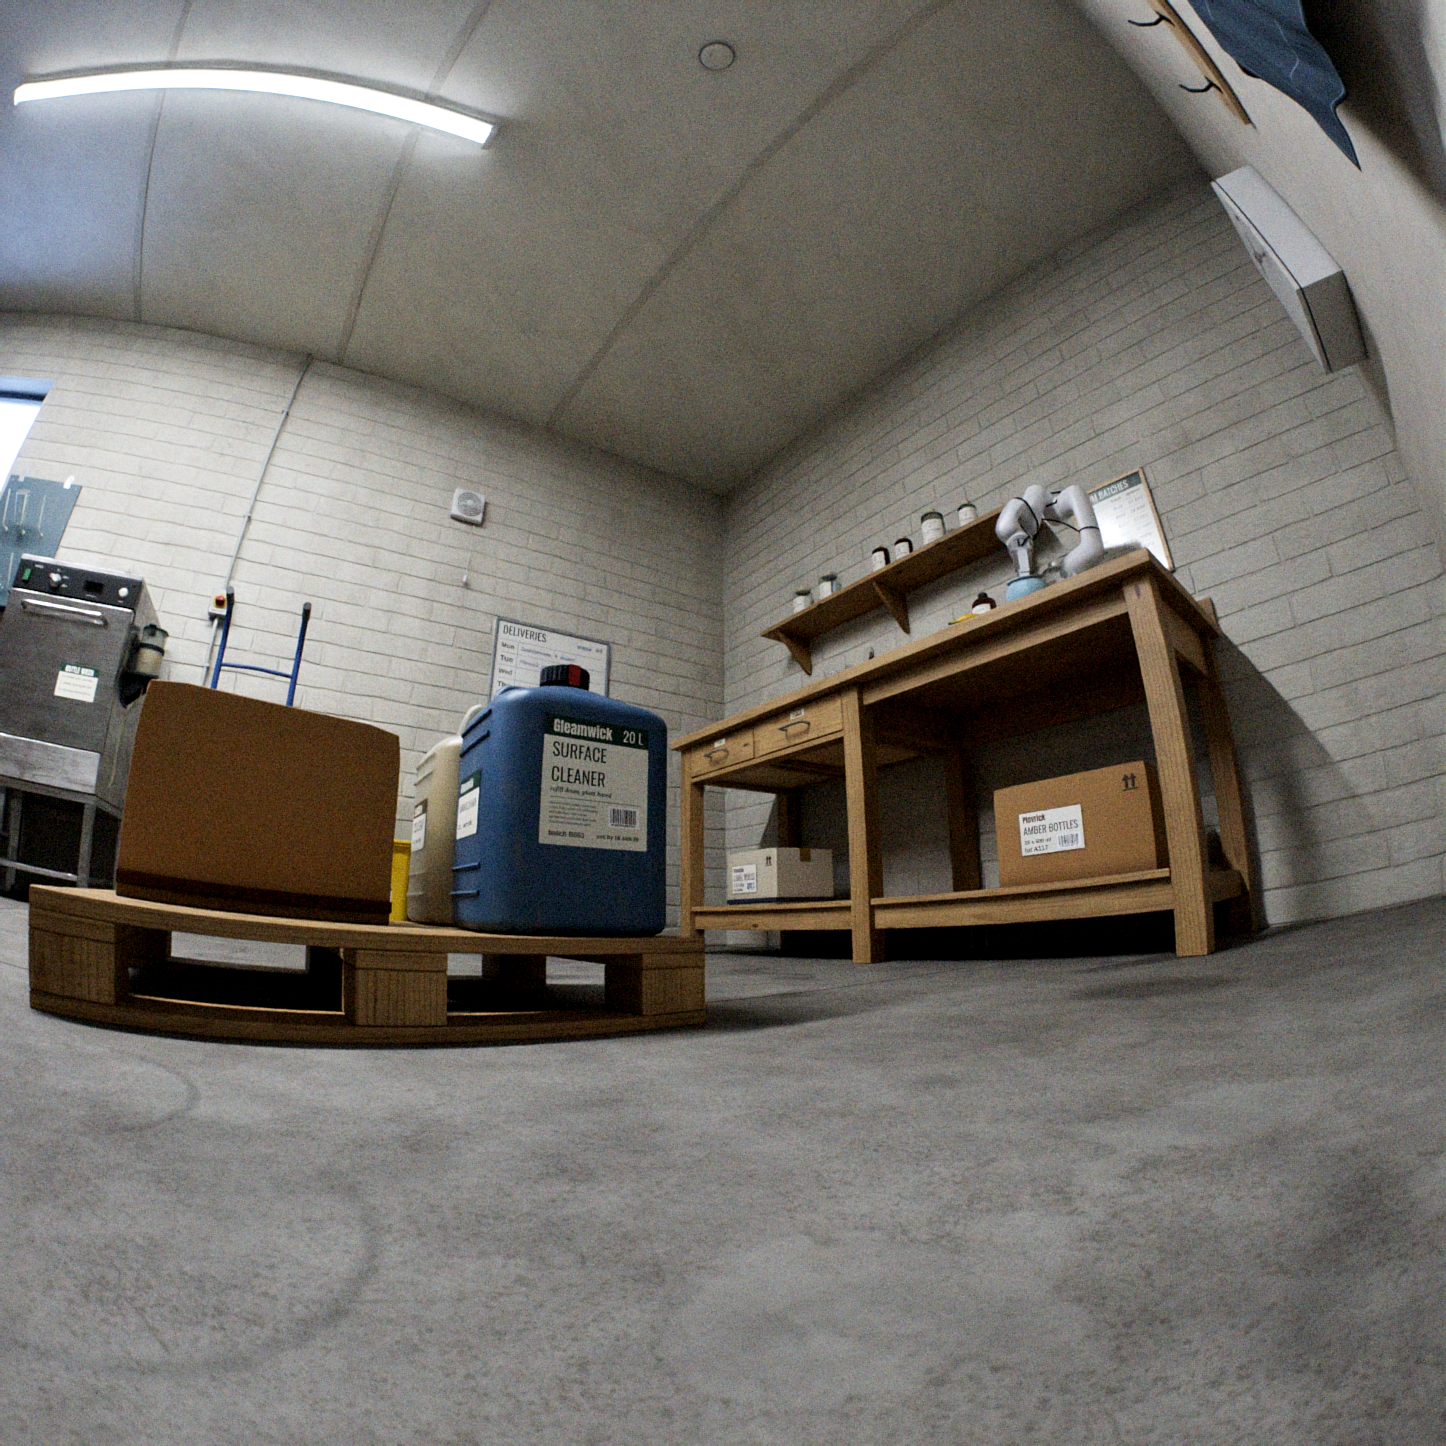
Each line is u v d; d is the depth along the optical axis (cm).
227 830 69.7
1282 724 145.1
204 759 69.0
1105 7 79.8
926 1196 26.5
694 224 221.2
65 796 137.3
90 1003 39.9
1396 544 116.7
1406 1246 8.1
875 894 187.9
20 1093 18.8
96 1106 23.0
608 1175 30.6
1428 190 21.0
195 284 200.3
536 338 277.1
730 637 376.3
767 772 264.8
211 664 219.5
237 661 226.5
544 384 307.7
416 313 252.3
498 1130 36.6
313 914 76.0
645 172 196.2
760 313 268.3
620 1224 24.6
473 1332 14.8
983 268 234.2
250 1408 7.2
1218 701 155.3
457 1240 21.3
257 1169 23.5
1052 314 220.7
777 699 228.0
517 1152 33.0
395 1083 44.6
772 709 229.7
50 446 177.5
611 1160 32.9
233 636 227.0
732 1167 32.2
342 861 80.6
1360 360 99.3
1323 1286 9.4
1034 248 219.3
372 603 266.6
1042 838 153.5
